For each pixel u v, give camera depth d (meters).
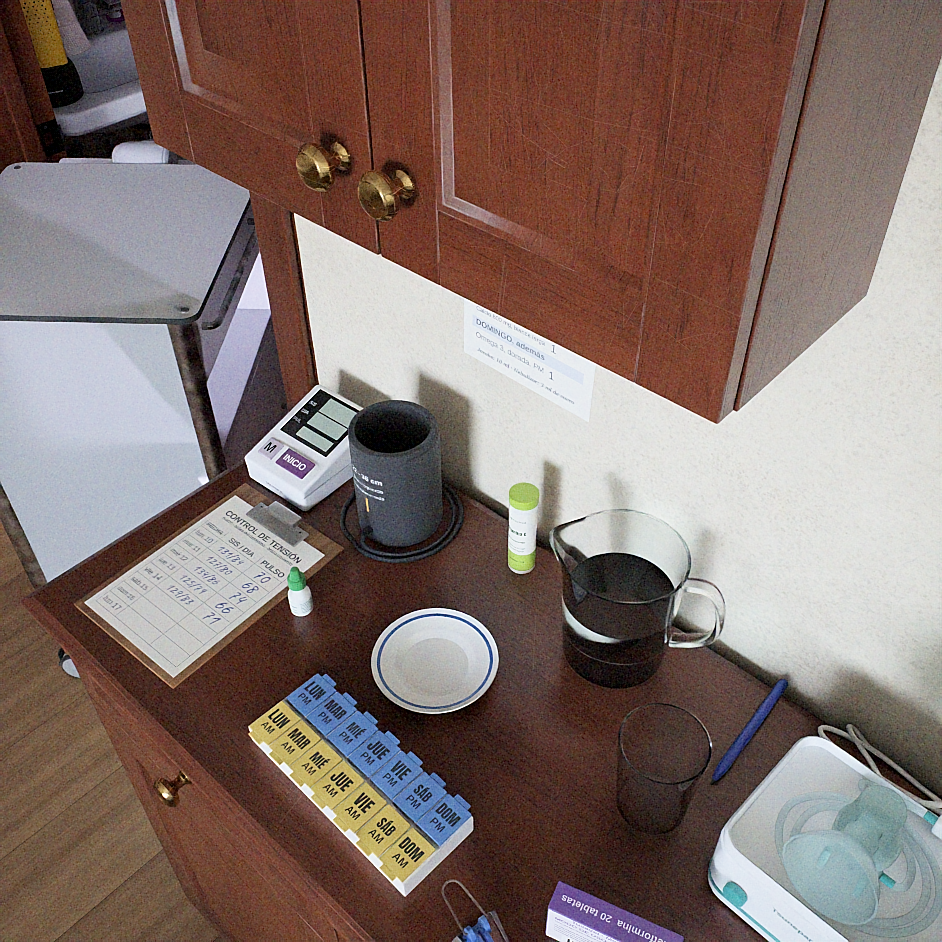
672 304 0.552
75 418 1.463
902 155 0.596
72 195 1.568
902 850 0.746
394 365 1.139
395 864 0.791
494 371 1.014
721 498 0.882
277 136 0.732
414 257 0.692
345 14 0.613
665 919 0.782
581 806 0.854
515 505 0.979
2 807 1.741
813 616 0.879
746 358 0.562
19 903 1.617
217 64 0.742
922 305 0.655
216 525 1.101
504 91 0.558
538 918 0.784
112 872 1.653
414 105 0.612
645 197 0.537
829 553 0.827
